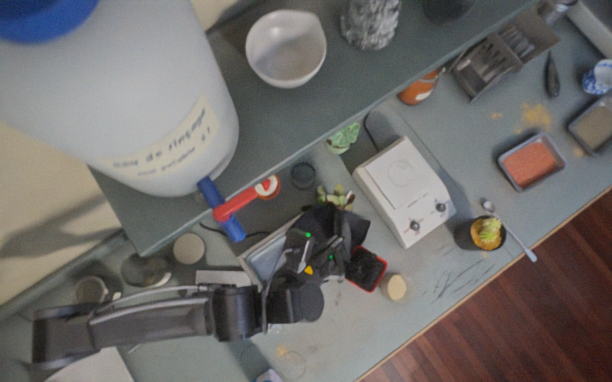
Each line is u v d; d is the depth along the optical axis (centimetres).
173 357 84.2
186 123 27.7
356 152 95.1
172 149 29.1
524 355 170.0
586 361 169.7
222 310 45.3
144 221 40.5
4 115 22.6
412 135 96.3
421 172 84.4
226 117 35.5
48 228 64.4
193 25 24.7
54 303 86.3
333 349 84.9
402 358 169.1
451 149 95.6
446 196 86.4
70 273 85.0
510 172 93.7
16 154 44.6
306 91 44.0
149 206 40.8
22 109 21.7
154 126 25.0
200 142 31.7
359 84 44.3
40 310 47.9
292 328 85.8
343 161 94.5
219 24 45.8
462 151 95.5
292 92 44.0
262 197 87.2
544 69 100.8
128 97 22.3
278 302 46.3
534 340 171.4
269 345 84.9
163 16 22.7
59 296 86.7
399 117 97.3
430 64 45.0
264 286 48.7
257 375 83.6
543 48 83.1
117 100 22.0
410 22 46.2
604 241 181.6
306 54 44.3
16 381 82.7
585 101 98.9
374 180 84.0
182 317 46.4
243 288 46.7
